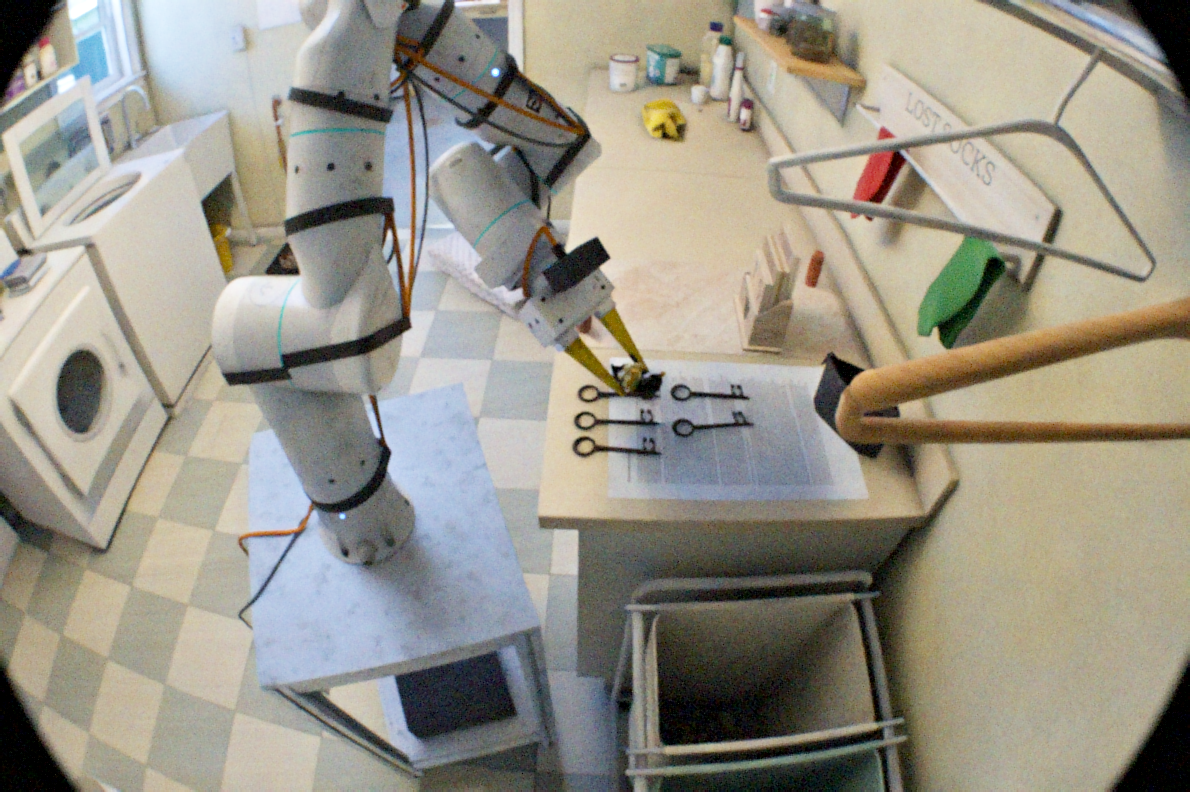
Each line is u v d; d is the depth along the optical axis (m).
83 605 1.418
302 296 0.532
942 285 0.713
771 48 1.170
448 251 2.706
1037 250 0.329
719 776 0.767
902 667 0.852
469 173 0.701
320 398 0.624
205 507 1.803
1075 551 0.484
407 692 1.219
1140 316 0.153
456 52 0.603
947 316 0.704
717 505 0.855
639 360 0.772
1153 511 0.363
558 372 1.042
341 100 0.468
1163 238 0.350
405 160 3.798
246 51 2.264
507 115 0.691
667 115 1.797
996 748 0.533
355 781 1.228
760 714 1.273
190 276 2.167
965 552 0.728
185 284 2.135
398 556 0.801
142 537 1.671
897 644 0.888
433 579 0.780
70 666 1.235
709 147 1.791
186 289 2.146
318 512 0.739
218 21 2.113
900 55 0.895
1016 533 0.610
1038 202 0.553
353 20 0.452
